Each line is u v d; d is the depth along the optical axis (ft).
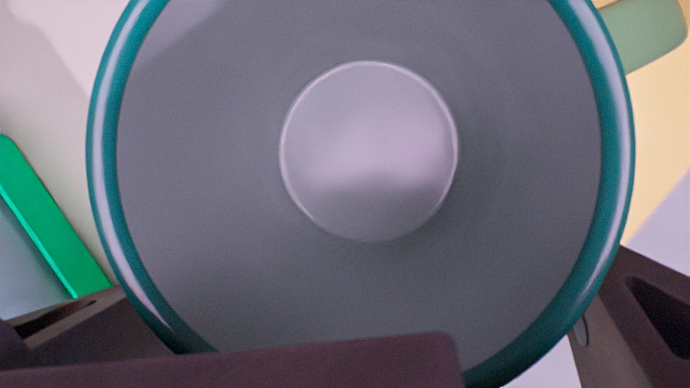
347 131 0.601
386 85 0.593
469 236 0.441
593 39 0.243
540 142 0.336
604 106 0.248
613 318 0.250
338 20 0.433
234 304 0.334
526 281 0.300
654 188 0.591
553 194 0.311
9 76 0.644
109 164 0.272
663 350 0.229
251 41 0.384
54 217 0.625
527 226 0.338
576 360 0.319
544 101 0.315
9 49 0.641
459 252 0.433
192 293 0.306
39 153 0.650
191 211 0.357
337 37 0.483
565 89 0.281
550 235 0.299
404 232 0.606
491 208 0.426
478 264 0.381
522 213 0.354
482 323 0.305
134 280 0.274
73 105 0.640
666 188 0.590
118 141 0.276
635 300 0.258
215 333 0.293
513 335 0.270
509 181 0.400
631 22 0.292
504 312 0.296
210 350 0.278
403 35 0.465
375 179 0.604
